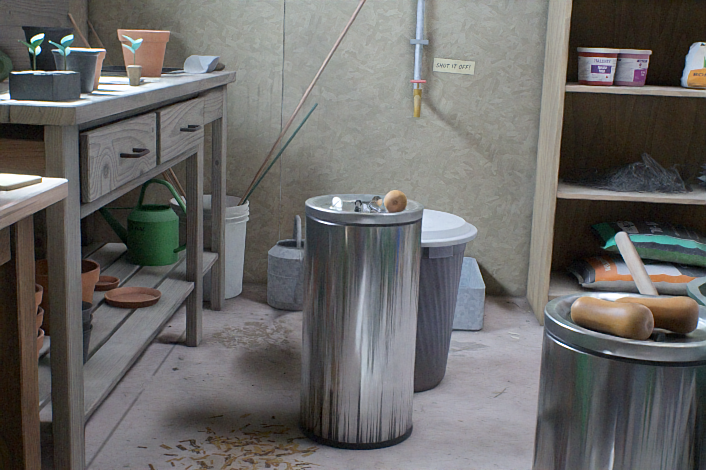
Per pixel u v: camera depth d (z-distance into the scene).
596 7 3.681
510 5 3.710
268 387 2.830
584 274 3.661
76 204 1.873
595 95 3.748
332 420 2.424
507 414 2.695
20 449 1.520
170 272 3.265
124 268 3.252
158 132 2.455
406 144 3.836
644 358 1.385
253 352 3.133
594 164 3.803
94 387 2.173
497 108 3.791
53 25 3.335
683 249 3.521
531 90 3.771
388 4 3.729
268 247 3.946
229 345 3.189
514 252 3.905
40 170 1.911
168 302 2.870
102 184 1.976
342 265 2.338
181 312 3.542
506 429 2.590
